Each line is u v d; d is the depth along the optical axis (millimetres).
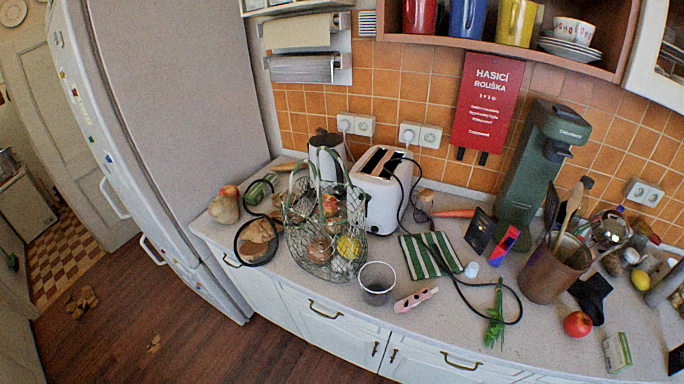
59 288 1245
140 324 1176
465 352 441
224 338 1186
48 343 854
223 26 686
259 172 1036
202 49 652
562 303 484
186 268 896
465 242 683
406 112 794
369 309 529
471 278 581
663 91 219
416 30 435
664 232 518
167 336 1146
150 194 632
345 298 554
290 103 981
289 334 1234
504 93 580
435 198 859
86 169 1311
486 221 587
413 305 515
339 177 737
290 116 1024
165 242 807
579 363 353
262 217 761
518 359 398
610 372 306
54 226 1868
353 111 880
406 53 676
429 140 795
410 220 770
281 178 990
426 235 699
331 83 840
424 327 486
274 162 1105
